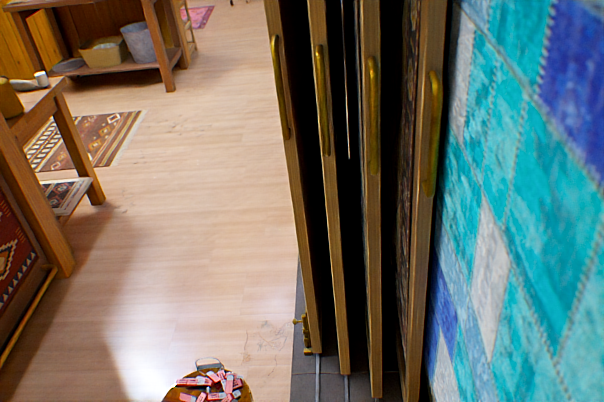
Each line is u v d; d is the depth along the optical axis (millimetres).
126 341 1981
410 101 996
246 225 2490
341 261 1319
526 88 520
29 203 2057
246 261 2277
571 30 407
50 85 2334
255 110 3533
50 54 4377
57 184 2594
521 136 545
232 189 2762
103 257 2412
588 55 382
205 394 1264
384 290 1927
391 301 1759
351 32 1386
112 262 2375
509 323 629
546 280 500
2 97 2006
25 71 4484
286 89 1121
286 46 1107
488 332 737
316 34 960
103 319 2088
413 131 963
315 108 2392
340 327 1481
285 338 1907
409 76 998
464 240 862
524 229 553
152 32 3665
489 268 712
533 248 529
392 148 1357
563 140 438
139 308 2116
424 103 853
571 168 427
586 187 403
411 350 1261
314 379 1650
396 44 1171
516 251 585
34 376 1889
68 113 2483
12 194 2029
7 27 4244
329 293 1945
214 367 1377
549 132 467
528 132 522
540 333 526
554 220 470
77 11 4140
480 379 801
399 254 1383
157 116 3622
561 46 428
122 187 2900
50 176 3093
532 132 511
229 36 4921
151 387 1798
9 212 1993
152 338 1979
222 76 4107
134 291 2202
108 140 3387
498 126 629
